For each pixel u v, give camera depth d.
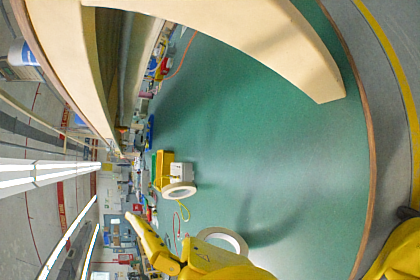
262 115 0.293
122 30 0.174
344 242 0.125
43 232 1.784
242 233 0.302
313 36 0.092
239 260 0.134
